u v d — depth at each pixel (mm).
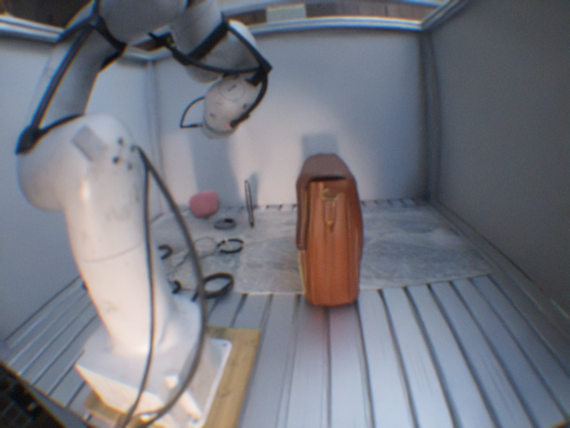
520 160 357
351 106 763
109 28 192
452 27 484
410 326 314
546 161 283
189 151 862
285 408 232
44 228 397
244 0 1210
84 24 168
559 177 256
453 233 553
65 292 421
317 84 751
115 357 182
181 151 864
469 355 237
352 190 305
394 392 221
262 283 457
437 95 685
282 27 670
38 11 532
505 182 417
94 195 148
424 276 416
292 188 870
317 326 345
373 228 636
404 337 297
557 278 257
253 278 475
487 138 466
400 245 537
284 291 430
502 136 406
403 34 656
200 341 157
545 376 160
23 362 219
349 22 643
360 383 242
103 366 168
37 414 329
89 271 163
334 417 205
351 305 379
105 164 150
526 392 156
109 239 162
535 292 295
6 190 297
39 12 538
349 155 815
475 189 548
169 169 890
